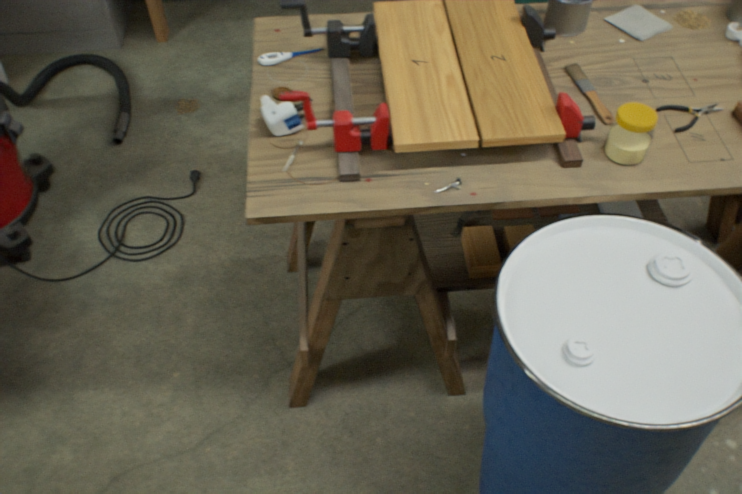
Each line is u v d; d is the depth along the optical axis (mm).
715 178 1226
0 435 1727
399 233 1284
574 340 1046
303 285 1661
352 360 1854
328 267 1402
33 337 1909
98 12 2647
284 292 1999
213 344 1890
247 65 2692
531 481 1225
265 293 1997
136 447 1704
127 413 1762
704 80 1404
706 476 1646
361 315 1946
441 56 1345
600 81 1404
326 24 1392
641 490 1154
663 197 1218
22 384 1817
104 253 2097
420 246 1387
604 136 1299
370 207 1188
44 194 2257
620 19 1537
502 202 1195
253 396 1789
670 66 1434
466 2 1465
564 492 1188
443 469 1662
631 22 1531
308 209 1187
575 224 1222
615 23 1523
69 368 1846
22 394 1798
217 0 2990
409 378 1818
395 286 1402
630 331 1077
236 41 2794
